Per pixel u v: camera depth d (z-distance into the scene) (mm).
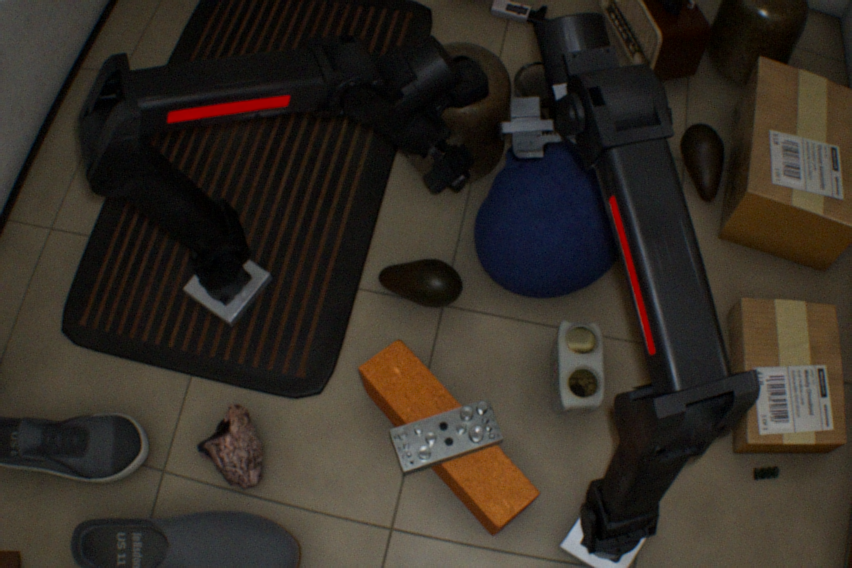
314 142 1210
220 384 1070
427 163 1139
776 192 1015
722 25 1189
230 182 1186
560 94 680
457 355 1082
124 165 738
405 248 1143
